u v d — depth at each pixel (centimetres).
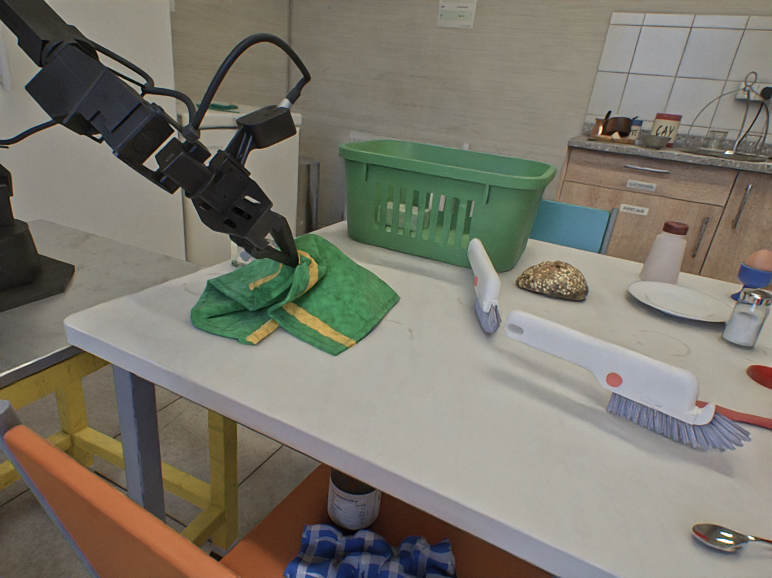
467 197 79.6
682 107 228.8
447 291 73.8
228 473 95.5
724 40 215.3
